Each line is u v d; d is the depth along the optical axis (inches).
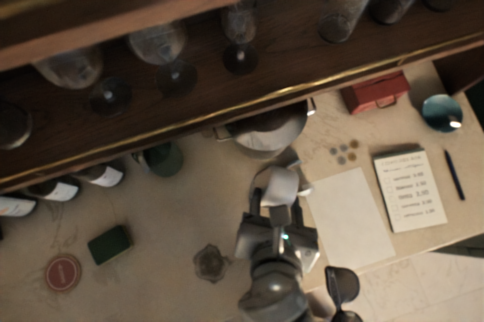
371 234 34.15
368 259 33.64
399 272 67.58
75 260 33.88
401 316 65.84
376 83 34.07
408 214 34.18
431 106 36.79
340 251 33.84
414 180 34.90
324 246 33.97
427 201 34.43
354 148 35.99
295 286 14.83
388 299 66.54
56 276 33.57
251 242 17.79
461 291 66.65
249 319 14.21
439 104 36.83
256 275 16.22
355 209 34.70
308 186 35.28
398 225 33.96
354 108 35.16
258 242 17.74
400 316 65.86
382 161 35.38
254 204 20.64
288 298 14.01
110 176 32.15
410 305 66.25
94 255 32.92
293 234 18.45
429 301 66.34
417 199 34.48
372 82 34.12
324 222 34.47
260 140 28.81
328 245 33.98
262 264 16.51
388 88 33.93
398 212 34.24
